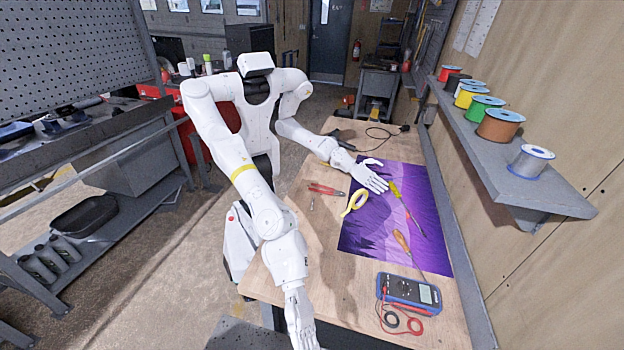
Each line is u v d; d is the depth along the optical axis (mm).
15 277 1199
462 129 665
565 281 440
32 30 1102
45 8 1130
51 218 2076
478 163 529
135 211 1930
